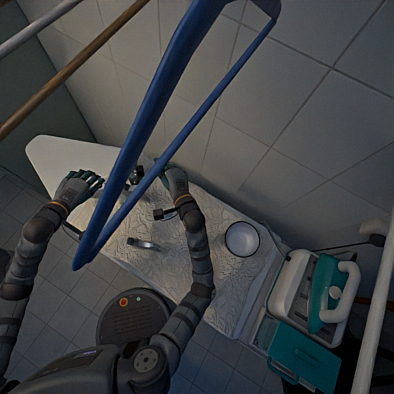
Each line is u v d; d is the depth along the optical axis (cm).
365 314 171.5
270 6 27.3
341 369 141.1
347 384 98.2
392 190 60.6
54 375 48.1
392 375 103.2
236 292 85.0
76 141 100.3
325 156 63.4
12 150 108.3
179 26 13.9
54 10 31.3
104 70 86.4
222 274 86.8
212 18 15.5
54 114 118.9
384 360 162.3
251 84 57.1
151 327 137.7
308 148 64.3
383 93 43.2
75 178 66.3
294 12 40.2
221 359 153.8
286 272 82.9
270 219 116.7
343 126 53.1
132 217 91.1
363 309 172.6
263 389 150.3
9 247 165.8
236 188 108.6
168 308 148.0
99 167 97.1
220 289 84.9
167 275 84.9
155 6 53.4
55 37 85.7
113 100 102.0
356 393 19.5
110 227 22.1
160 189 96.0
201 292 71.2
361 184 64.7
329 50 42.1
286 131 63.6
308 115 55.7
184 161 114.8
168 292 83.0
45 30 85.5
